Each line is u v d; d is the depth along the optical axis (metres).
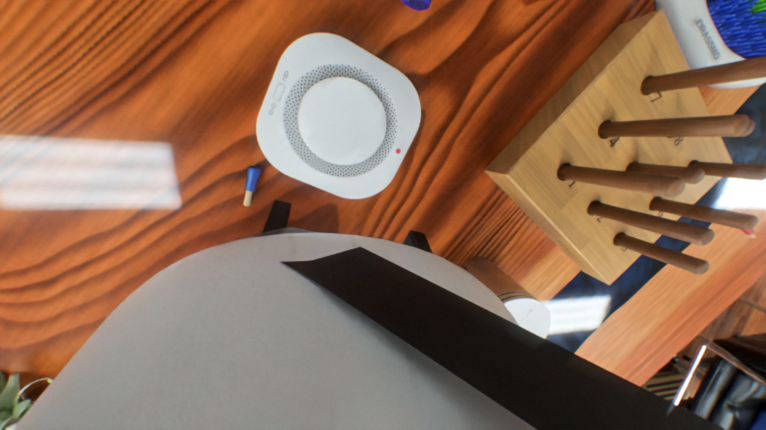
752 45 0.254
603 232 0.255
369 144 0.184
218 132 0.193
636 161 0.238
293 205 0.220
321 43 0.169
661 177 0.157
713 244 0.346
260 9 0.177
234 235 0.217
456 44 0.209
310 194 0.220
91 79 0.170
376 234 0.243
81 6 0.159
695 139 0.244
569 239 0.248
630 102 0.218
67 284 0.202
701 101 0.233
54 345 0.213
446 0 0.198
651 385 1.665
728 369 1.088
